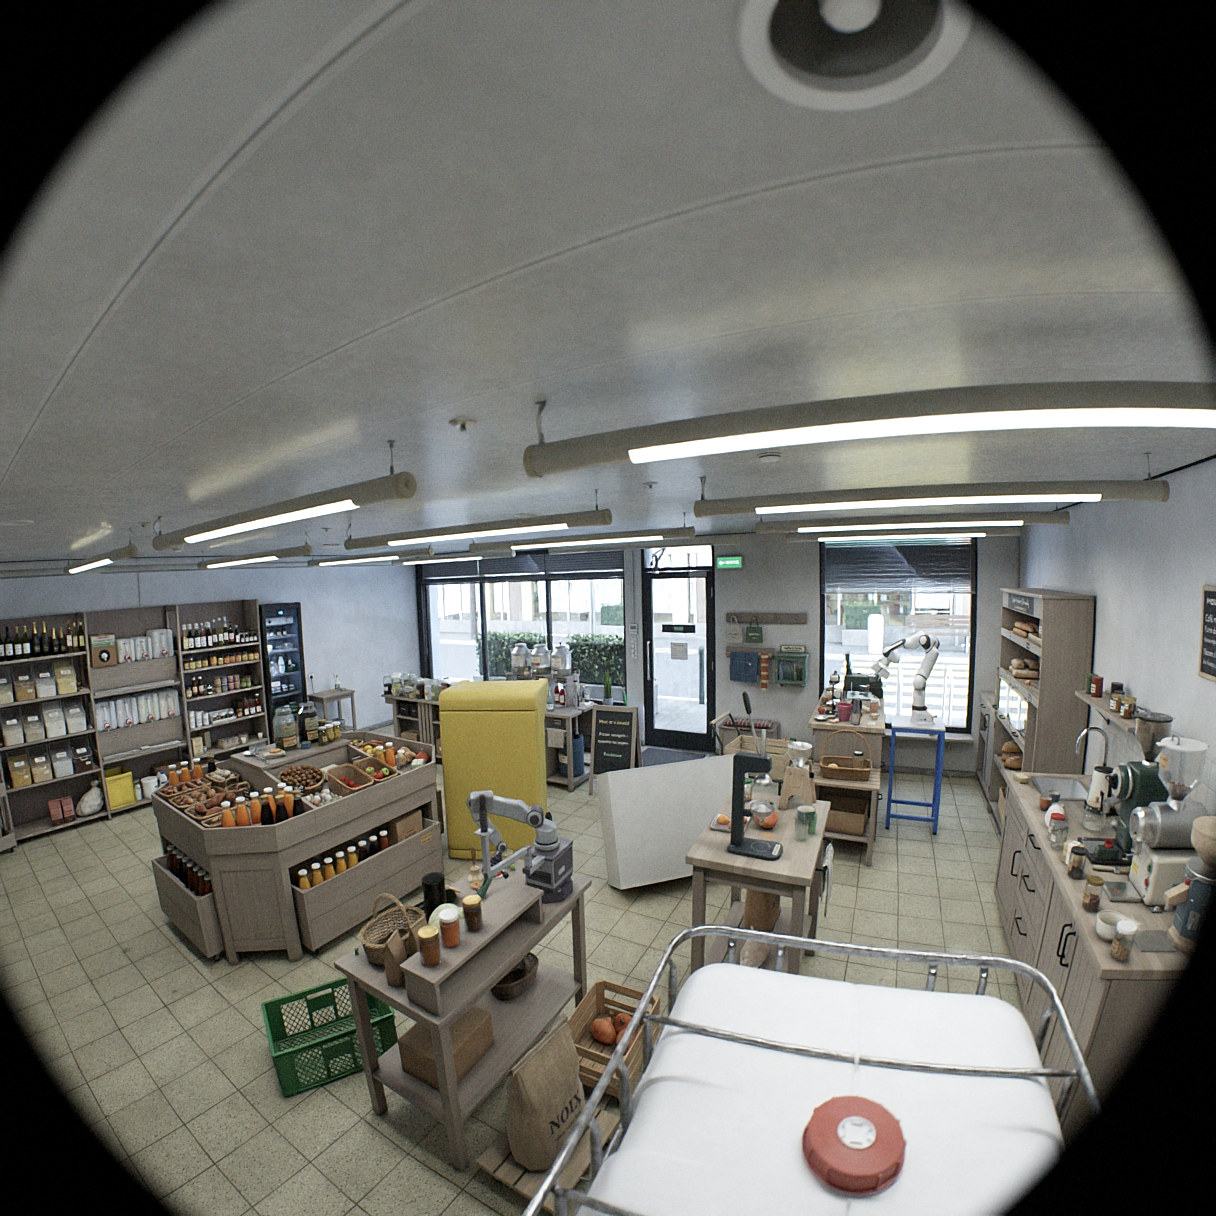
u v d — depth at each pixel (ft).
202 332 2.717
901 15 1.148
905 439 5.970
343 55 1.194
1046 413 2.778
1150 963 4.235
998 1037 3.221
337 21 1.075
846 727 14.567
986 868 12.082
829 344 3.425
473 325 3.106
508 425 5.339
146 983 8.638
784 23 1.262
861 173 1.752
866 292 2.685
